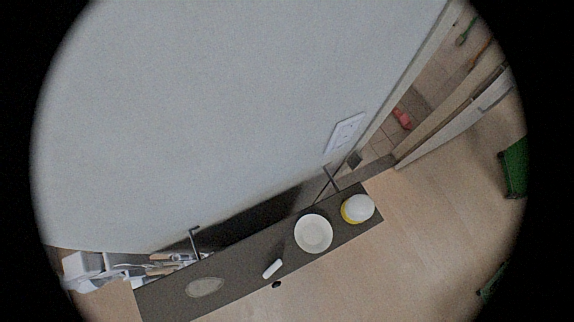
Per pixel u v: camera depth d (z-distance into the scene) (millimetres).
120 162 261
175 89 210
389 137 1979
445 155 1914
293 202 1120
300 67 267
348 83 351
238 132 330
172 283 567
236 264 590
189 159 332
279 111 331
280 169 570
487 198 1752
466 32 1422
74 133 190
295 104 335
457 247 1599
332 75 312
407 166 1869
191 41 175
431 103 2086
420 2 248
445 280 1506
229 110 277
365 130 610
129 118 212
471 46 1467
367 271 1548
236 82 241
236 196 598
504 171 1842
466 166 1872
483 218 1684
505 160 1815
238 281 573
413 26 289
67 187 246
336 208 651
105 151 232
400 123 2036
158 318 530
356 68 323
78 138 197
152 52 167
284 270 585
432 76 1943
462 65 1619
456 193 1773
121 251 558
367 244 1622
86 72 150
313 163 664
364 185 1802
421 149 1481
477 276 1501
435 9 272
